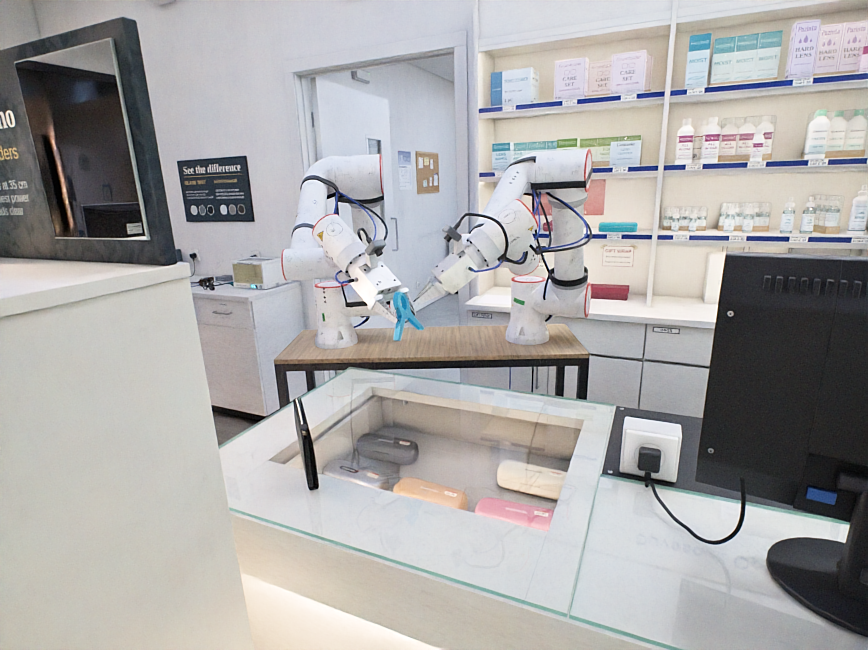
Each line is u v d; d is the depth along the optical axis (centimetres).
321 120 306.2
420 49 252.9
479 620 71.1
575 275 153.6
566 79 209.9
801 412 59.2
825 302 55.6
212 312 298.0
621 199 232.8
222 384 317.0
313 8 272.3
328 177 146.1
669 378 206.4
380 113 375.8
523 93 219.0
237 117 313.2
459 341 172.6
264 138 309.0
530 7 206.7
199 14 304.3
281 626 101.4
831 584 61.8
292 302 321.8
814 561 65.5
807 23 172.7
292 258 121.9
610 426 109.1
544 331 168.0
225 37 301.0
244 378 306.9
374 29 261.3
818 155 181.9
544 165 137.0
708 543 71.5
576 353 156.7
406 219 547.6
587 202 239.1
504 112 221.0
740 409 62.8
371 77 459.5
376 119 370.7
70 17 350.5
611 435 104.5
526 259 109.7
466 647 73.6
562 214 143.1
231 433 307.5
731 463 65.0
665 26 196.6
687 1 184.3
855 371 55.4
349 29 267.0
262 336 299.5
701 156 199.6
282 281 315.7
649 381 210.2
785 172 184.8
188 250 363.4
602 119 227.1
